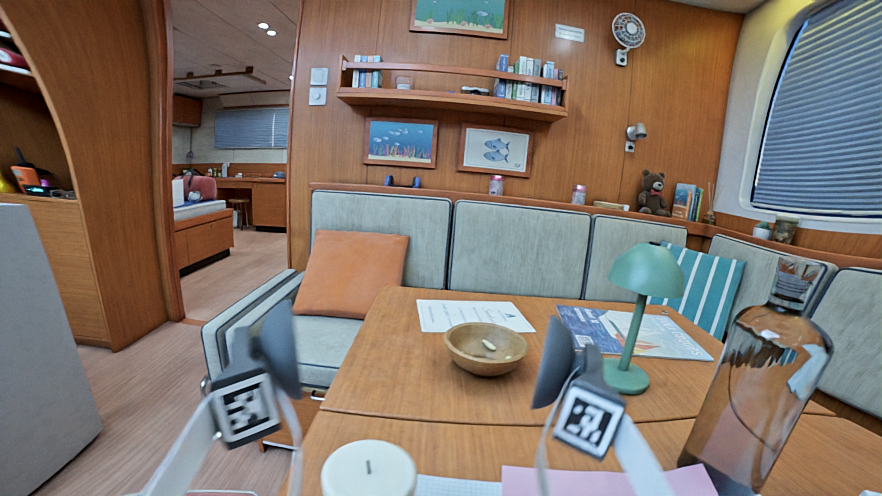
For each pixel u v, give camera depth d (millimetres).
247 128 4691
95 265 1308
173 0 1679
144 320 1647
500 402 413
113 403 1120
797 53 1203
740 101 1420
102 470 863
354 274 1230
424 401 404
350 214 1419
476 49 1483
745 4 1327
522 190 1663
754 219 1358
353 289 1202
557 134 1589
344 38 1463
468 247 1449
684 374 485
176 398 1234
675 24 1411
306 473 277
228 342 1011
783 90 1239
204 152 4791
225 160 4836
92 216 1274
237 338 110
